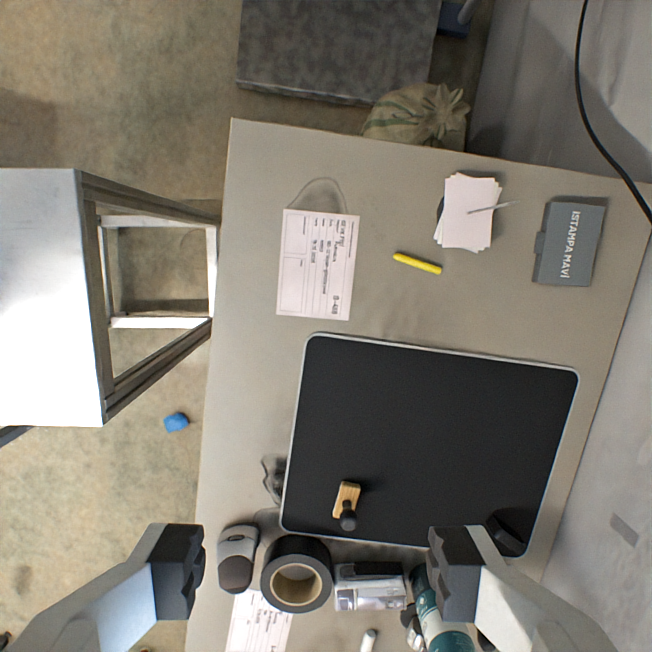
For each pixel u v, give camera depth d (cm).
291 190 54.9
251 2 124.3
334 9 124.7
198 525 11.2
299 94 133.4
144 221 134.0
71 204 56.1
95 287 61.4
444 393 60.6
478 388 60.5
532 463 63.2
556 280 55.7
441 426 61.8
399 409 61.2
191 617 70.4
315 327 59.0
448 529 11.1
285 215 55.5
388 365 59.7
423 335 59.2
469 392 60.6
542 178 54.4
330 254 56.6
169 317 141.7
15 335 60.2
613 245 56.3
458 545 10.4
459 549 10.3
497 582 9.3
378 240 56.3
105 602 8.8
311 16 125.2
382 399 60.9
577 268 55.4
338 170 54.3
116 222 134.1
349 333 59.2
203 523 66.2
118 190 67.7
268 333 59.2
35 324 59.9
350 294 57.8
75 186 55.7
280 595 64.2
